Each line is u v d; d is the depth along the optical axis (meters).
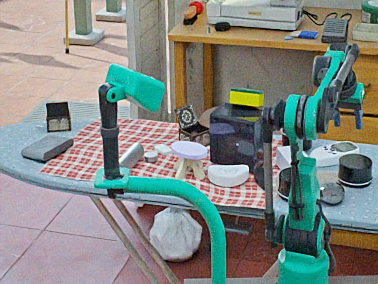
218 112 1.948
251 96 1.943
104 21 6.590
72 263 3.399
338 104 1.711
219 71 3.905
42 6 7.050
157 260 2.177
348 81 1.530
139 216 3.737
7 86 5.304
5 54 5.897
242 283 1.738
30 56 5.841
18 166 2.010
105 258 3.427
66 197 3.920
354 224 1.744
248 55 3.838
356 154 1.910
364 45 3.162
